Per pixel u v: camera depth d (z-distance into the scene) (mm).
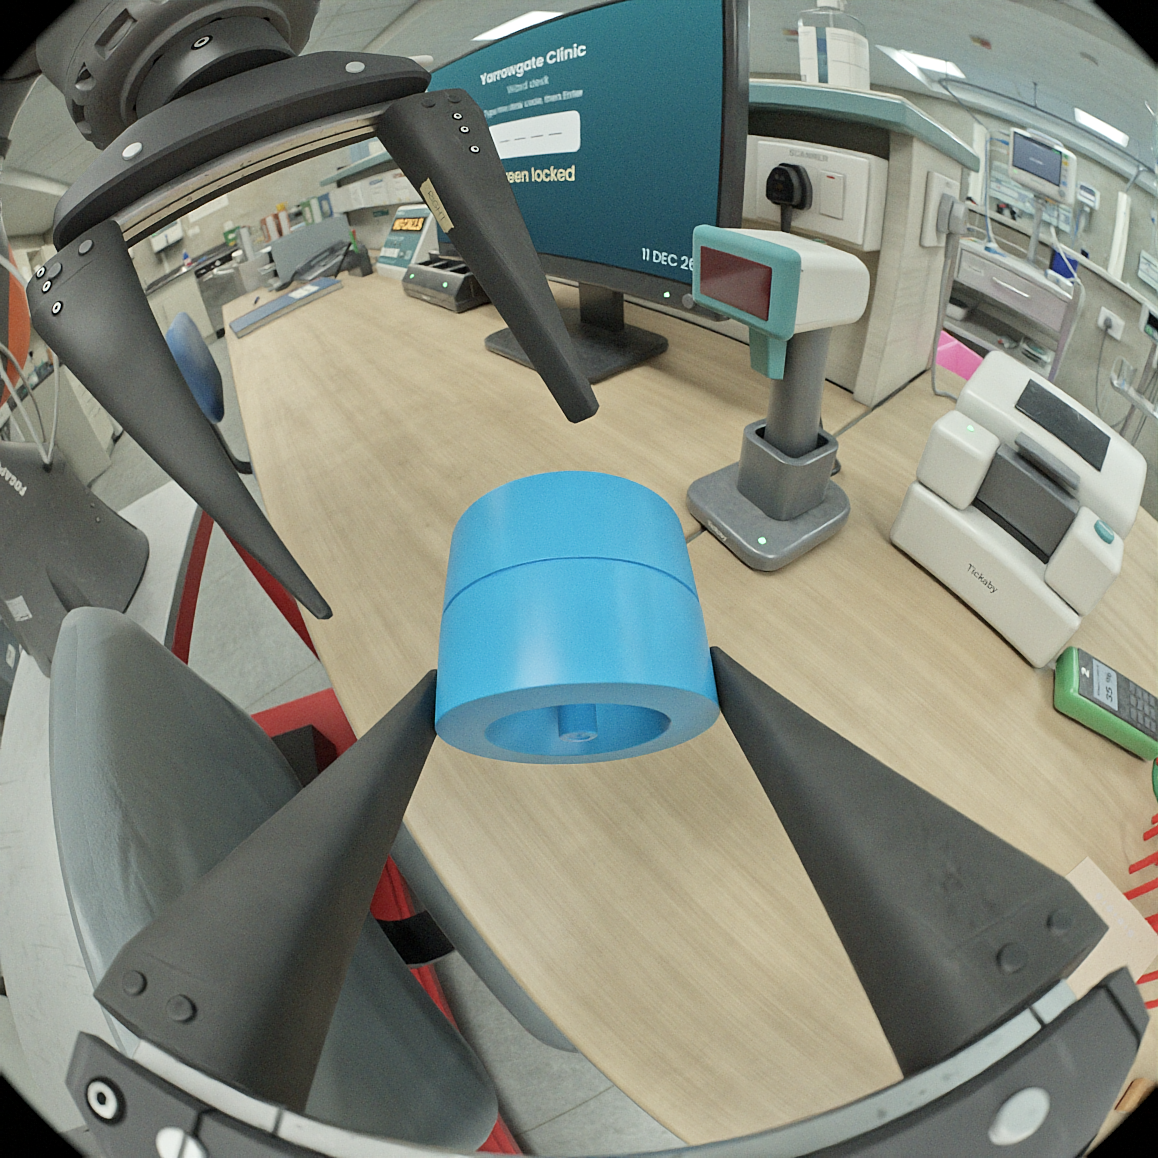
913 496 297
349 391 579
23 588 272
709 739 260
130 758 162
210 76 50
